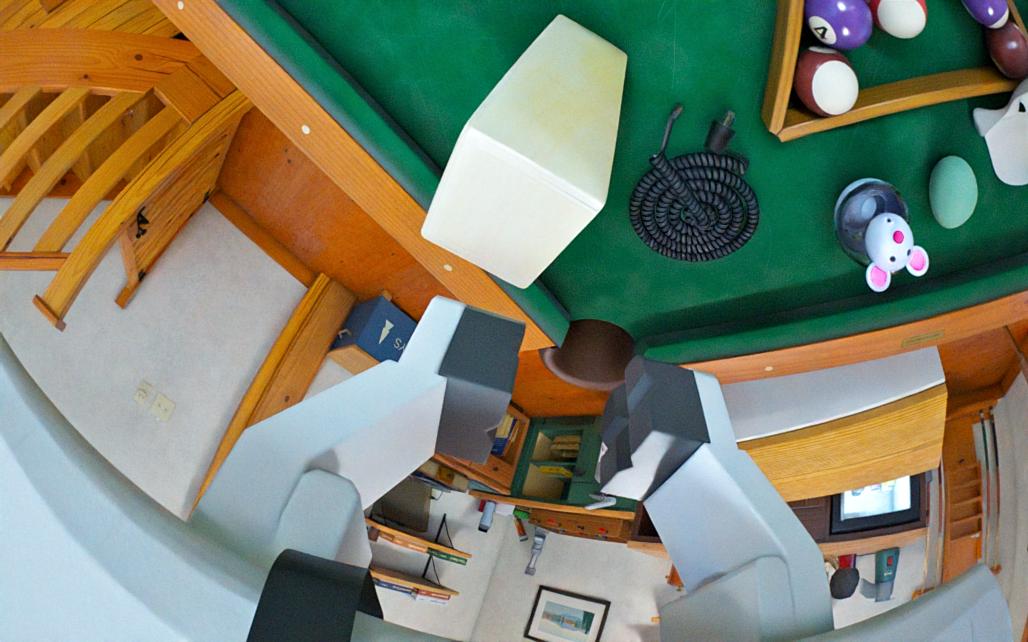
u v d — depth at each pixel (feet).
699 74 0.848
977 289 0.701
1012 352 2.645
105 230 2.450
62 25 1.491
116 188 4.375
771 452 2.398
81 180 3.762
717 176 1.036
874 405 1.678
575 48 0.737
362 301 7.881
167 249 5.247
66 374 3.433
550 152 0.506
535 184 0.511
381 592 7.002
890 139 0.693
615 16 0.800
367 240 6.143
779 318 1.368
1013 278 0.544
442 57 1.030
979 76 0.309
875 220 0.711
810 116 0.735
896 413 1.553
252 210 6.398
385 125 1.150
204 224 5.859
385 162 1.255
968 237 0.704
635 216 1.267
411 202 1.366
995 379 3.266
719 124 0.888
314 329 6.950
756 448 2.403
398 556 7.595
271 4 0.845
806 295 1.294
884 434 1.766
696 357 1.619
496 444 9.252
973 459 3.171
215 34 0.890
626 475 0.176
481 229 0.613
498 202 0.557
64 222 2.054
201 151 3.875
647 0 0.736
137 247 3.859
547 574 8.548
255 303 6.511
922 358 1.454
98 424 3.765
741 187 1.032
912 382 1.468
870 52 0.550
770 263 1.253
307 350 6.763
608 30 0.838
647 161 1.128
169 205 4.100
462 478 7.770
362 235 6.073
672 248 1.321
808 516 4.438
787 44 0.607
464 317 0.183
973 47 0.284
